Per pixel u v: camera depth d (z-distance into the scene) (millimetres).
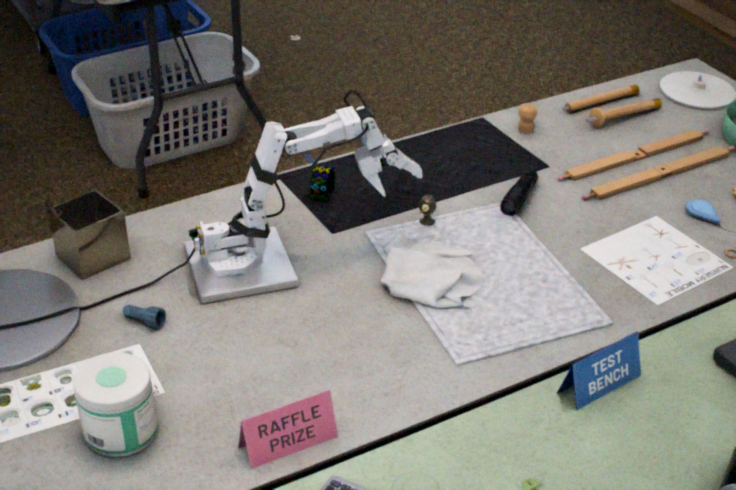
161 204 3551
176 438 1676
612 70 4338
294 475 1624
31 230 3433
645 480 1607
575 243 2090
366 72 4297
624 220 2153
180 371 1797
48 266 2024
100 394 1592
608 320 1900
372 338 1867
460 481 1609
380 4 4828
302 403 1639
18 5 4448
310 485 1602
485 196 2217
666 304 1942
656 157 2346
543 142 2391
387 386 1773
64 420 1702
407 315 1916
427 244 2075
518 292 1962
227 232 1959
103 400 1582
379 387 1771
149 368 1802
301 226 2130
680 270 2022
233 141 3859
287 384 1775
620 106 2527
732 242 2096
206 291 1938
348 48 4469
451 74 4289
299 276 2004
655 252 2067
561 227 2132
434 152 2351
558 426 1700
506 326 1887
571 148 2372
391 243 2055
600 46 4514
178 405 1734
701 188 2249
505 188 2242
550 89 4198
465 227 2122
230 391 1761
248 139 3881
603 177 2279
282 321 1902
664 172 2275
